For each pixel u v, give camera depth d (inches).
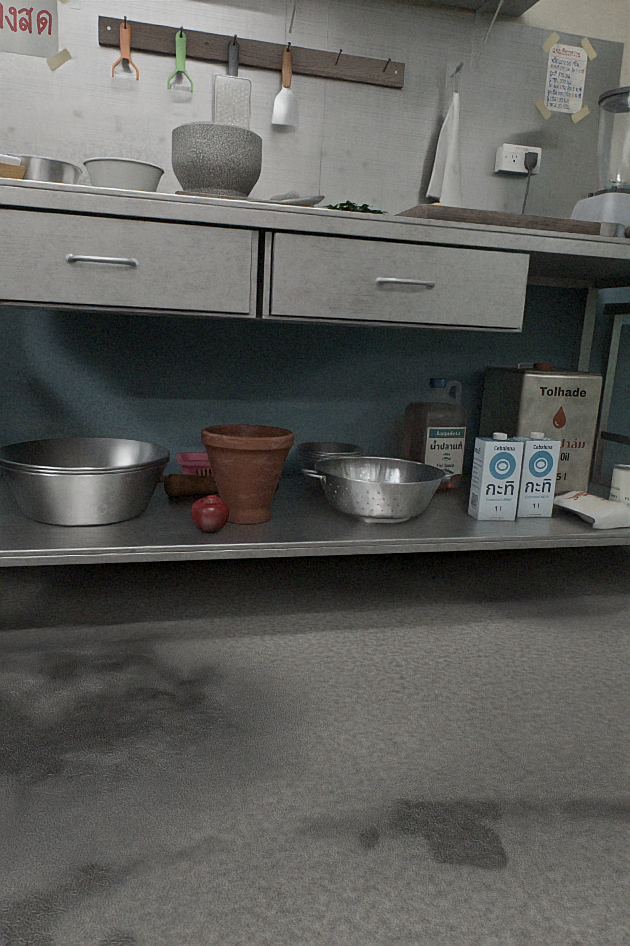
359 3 70.67
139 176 46.16
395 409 81.17
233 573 67.91
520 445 61.07
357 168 74.11
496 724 43.50
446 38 73.55
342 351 78.10
